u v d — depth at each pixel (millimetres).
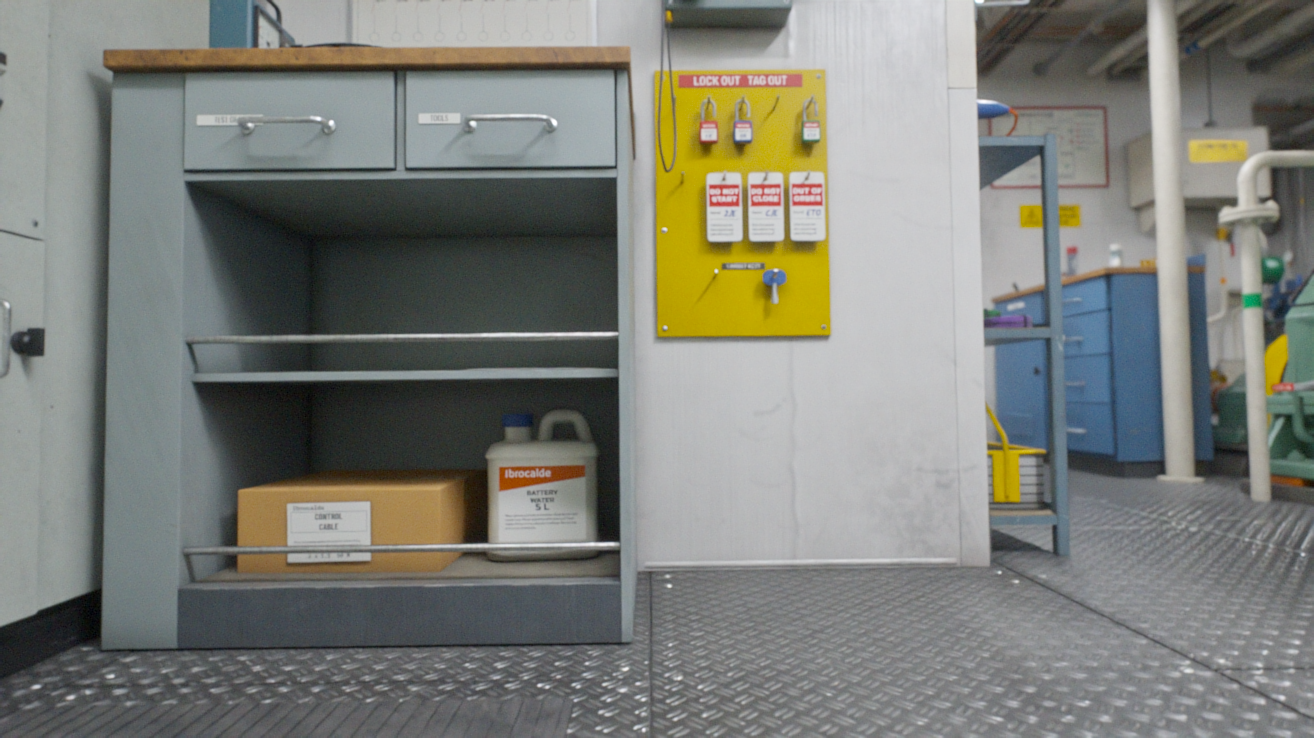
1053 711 850
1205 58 4127
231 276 1235
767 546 1538
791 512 1541
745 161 1558
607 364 1530
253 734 802
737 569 1535
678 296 1545
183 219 1109
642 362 1551
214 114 1109
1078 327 3217
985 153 1726
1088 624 1160
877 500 1543
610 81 1116
